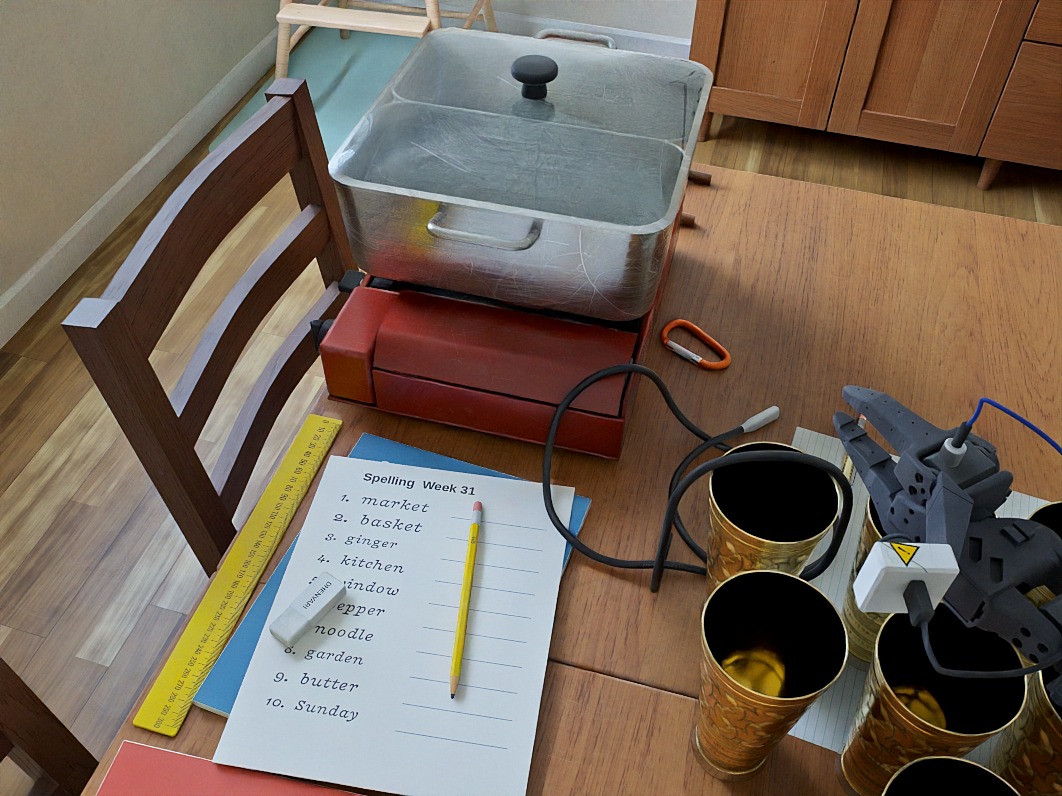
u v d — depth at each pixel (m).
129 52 2.228
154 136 2.391
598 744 0.679
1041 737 0.550
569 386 0.807
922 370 0.943
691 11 2.769
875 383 0.929
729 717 0.582
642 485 0.839
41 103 1.992
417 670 0.706
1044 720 0.542
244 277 1.000
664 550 0.682
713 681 0.568
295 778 0.659
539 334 0.835
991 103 2.256
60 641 1.553
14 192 1.972
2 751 0.694
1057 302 1.017
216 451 1.832
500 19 2.937
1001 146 2.323
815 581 0.774
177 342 2.035
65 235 2.145
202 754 0.669
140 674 1.516
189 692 0.697
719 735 0.614
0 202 1.941
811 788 0.660
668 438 0.877
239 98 2.713
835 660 0.570
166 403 0.844
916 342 0.970
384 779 0.651
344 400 0.885
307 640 0.721
